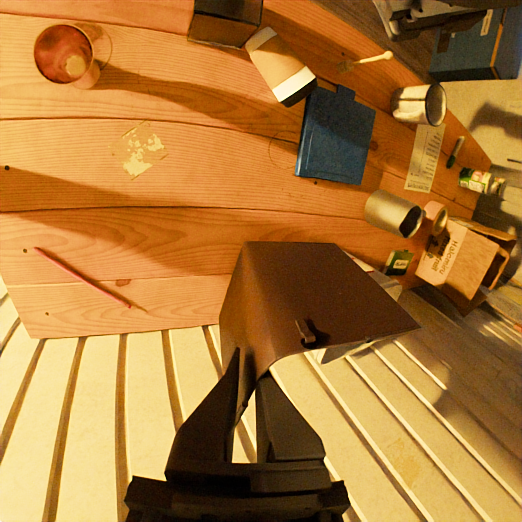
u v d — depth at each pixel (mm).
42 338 315
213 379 349
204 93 255
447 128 473
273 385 108
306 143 339
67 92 181
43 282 271
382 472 232
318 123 328
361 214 486
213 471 60
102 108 210
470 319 662
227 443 79
